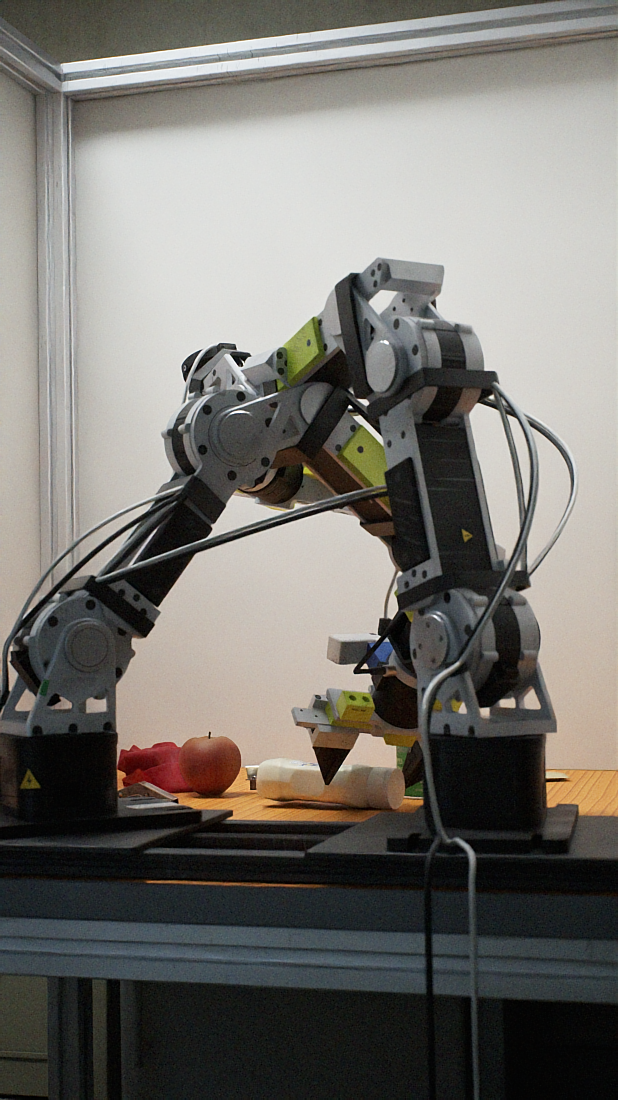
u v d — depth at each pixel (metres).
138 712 2.096
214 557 2.075
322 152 2.056
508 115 1.989
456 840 1.071
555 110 1.972
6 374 2.024
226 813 1.358
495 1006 2.124
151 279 2.116
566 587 1.945
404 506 1.234
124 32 2.935
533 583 1.956
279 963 1.143
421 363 1.226
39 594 2.096
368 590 2.015
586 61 1.964
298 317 2.056
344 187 2.045
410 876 1.117
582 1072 2.288
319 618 2.032
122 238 2.130
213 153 2.098
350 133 2.046
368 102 2.041
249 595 2.059
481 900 1.090
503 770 1.157
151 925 1.167
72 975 1.183
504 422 1.244
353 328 1.287
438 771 1.168
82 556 2.128
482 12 1.963
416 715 1.504
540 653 1.951
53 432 2.113
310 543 2.039
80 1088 2.042
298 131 2.066
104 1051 2.254
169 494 1.318
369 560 2.016
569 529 1.947
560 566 1.948
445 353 1.238
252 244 2.078
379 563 2.012
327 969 1.129
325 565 2.032
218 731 2.064
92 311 2.138
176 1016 2.222
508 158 1.987
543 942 1.087
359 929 1.113
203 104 2.105
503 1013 2.122
